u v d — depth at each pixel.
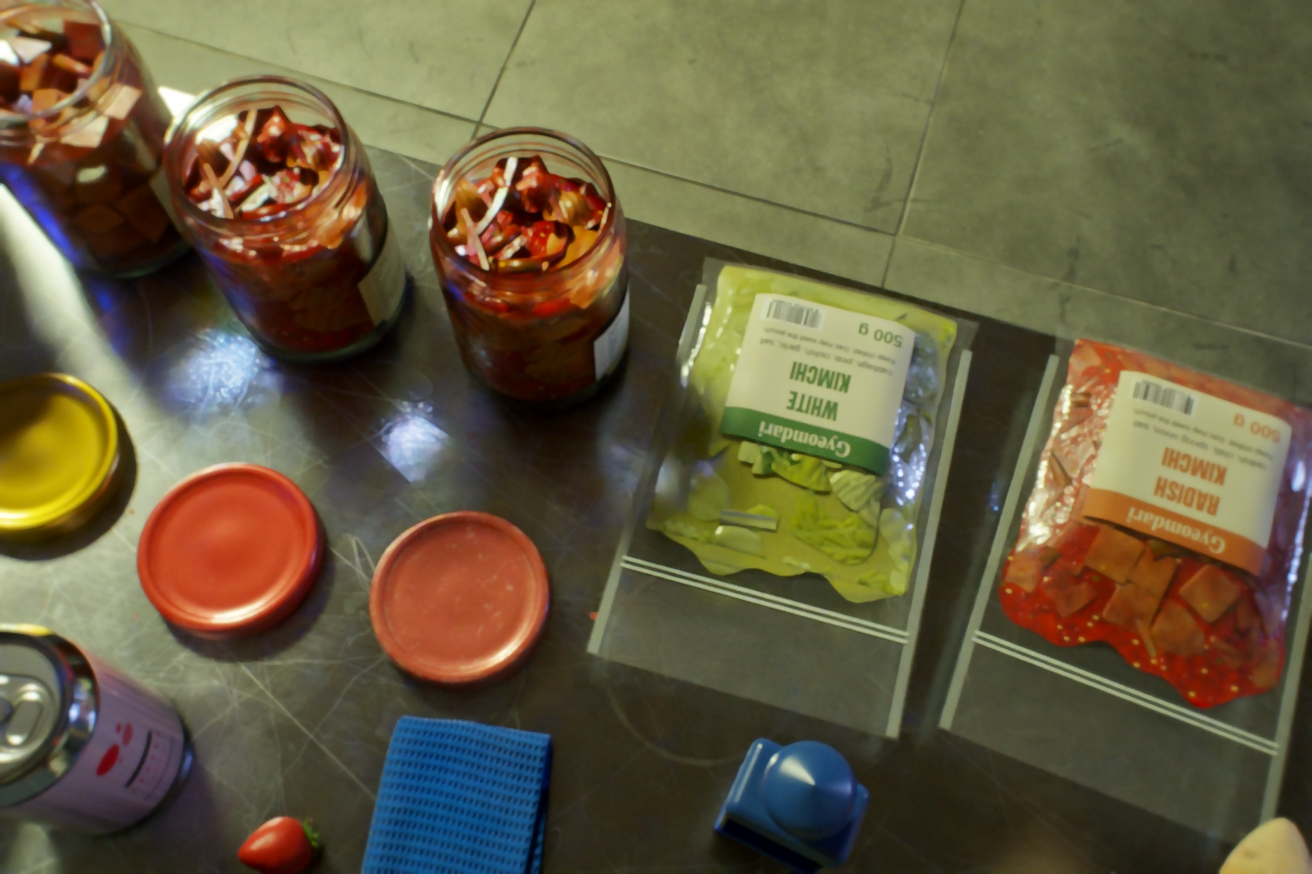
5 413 0.597
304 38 1.792
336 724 0.553
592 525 0.591
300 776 0.545
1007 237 1.677
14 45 0.575
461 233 0.544
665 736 0.553
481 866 0.521
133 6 1.809
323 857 0.532
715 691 0.561
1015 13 1.827
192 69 1.767
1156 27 1.819
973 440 0.611
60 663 0.448
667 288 0.643
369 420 0.611
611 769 0.547
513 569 0.570
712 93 1.765
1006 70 1.787
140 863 0.530
